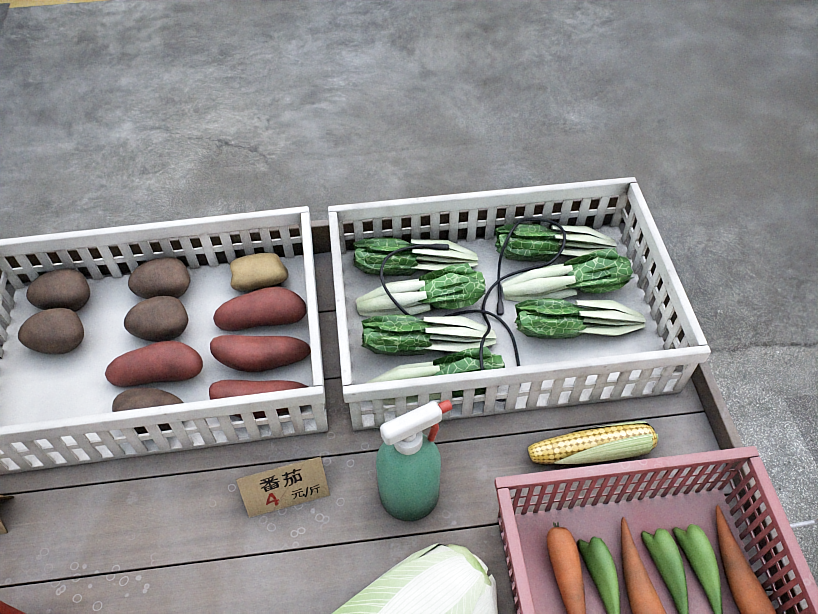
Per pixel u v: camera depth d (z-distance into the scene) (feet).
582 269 4.077
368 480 3.587
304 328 4.077
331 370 3.960
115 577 3.321
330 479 3.591
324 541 3.411
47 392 3.848
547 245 4.188
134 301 4.197
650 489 3.414
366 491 3.553
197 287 4.254
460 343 3.917
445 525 3.451
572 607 3.135
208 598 3.264
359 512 3.492
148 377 3.765
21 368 3.937
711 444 3.686
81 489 3.571
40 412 3.778
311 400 3.427
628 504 3.491
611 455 3.537
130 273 4.370
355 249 4.238
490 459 3.647
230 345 3.766
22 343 3.902
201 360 3.794
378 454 3.231
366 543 3.404
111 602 3.257
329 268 4.381
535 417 3.783
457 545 3.128
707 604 3.220
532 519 3.452
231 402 3.365
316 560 3.359
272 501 3.460
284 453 3.675
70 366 3.942
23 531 3.450
